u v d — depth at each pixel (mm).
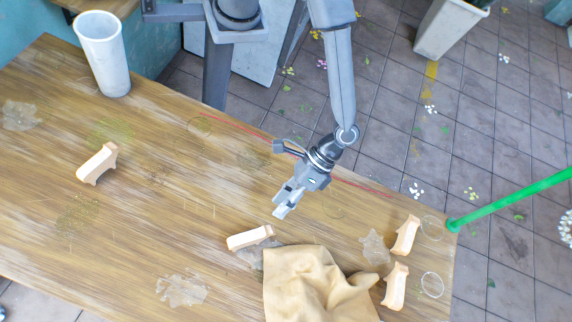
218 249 847
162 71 2003
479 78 2704
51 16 1060
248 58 1956
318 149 712
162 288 778
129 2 999
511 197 844
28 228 766
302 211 947
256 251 867
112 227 810
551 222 2218
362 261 925
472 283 1881
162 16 917
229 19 900
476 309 1818
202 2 963
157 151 922
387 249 959
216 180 926
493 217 2120
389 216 1008
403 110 2343
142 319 742
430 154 2224
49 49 980
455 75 2647
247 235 808
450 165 2226
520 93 2747
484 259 1969
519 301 1902
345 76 620
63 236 776
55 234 774
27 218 775
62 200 809
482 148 2365
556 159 2499
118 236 804
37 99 905
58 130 882
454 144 2317
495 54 2903
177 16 932
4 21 918
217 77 1292
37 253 749
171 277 793
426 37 2510
